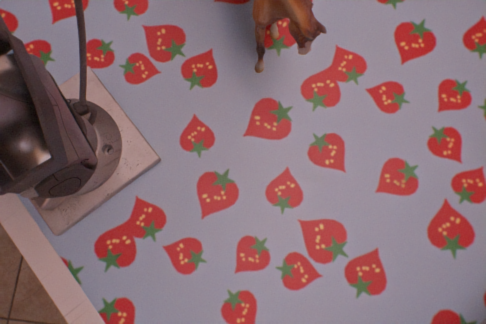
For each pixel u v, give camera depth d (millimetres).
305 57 523
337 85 516
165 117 510
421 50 523
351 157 500
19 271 1185
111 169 473
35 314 1162
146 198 493
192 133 507
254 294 473
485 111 509
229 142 504
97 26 532
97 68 522
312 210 489
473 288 473
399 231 484
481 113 508
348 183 494
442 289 473
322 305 471
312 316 469
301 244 482
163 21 533
